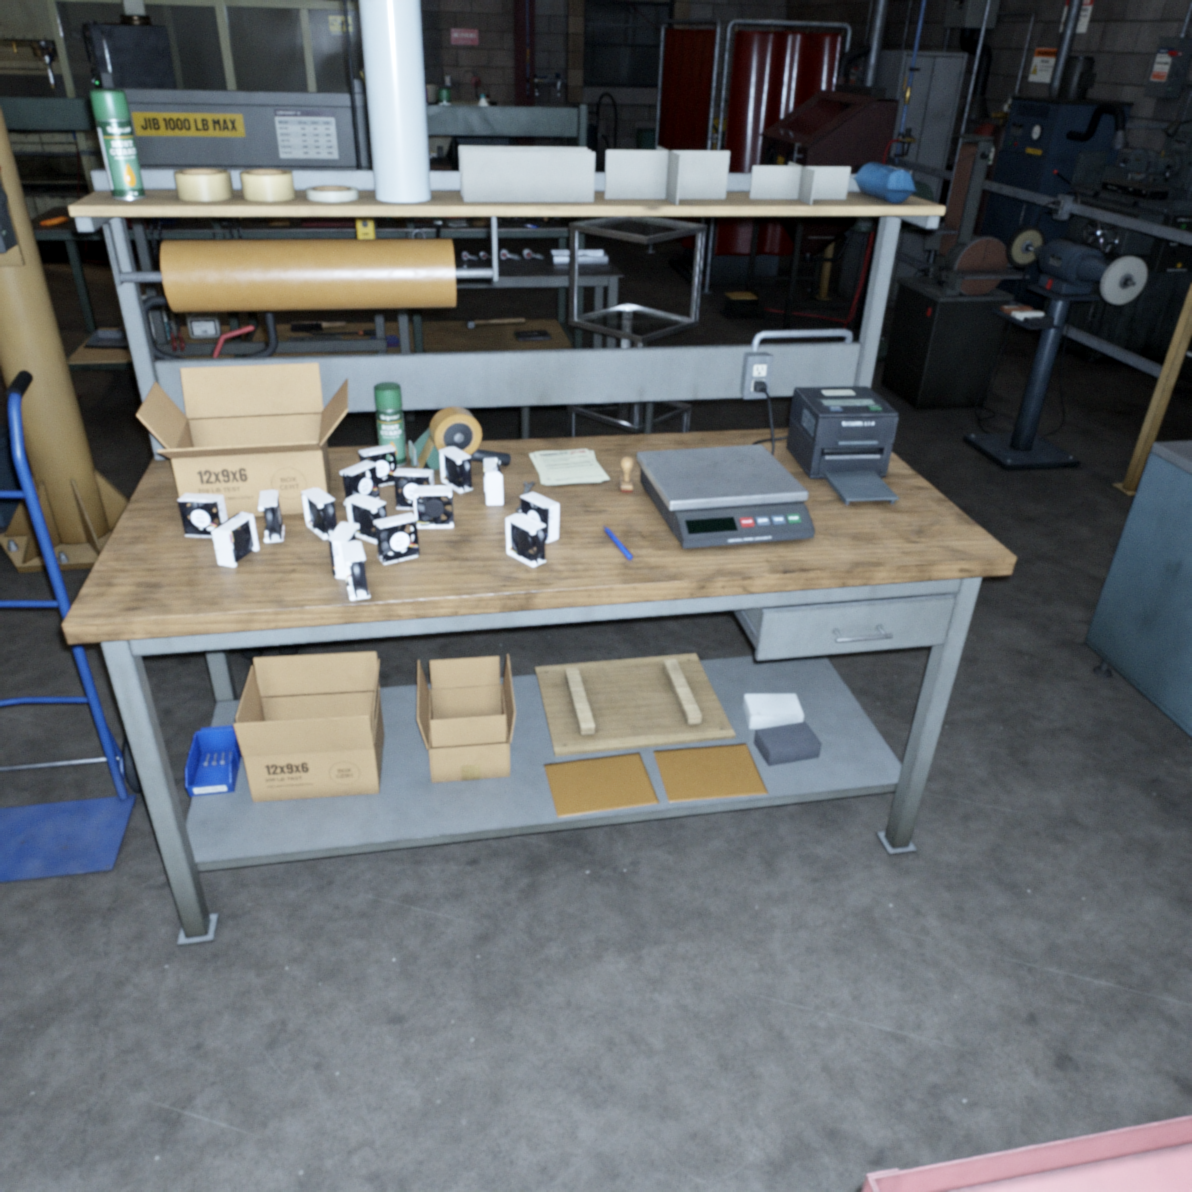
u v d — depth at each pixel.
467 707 2.606
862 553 2.020
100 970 2.121
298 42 9.720
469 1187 1.745
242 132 4.595
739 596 1.993
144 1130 1.818
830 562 1.981
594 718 2.628
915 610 2.086
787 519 2.050
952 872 2.444
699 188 2.165
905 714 3.014
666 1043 2.006
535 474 2.332
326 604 1.781
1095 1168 1.027
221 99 4.489
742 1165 1.793
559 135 5.073
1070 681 3.197
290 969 2.137
